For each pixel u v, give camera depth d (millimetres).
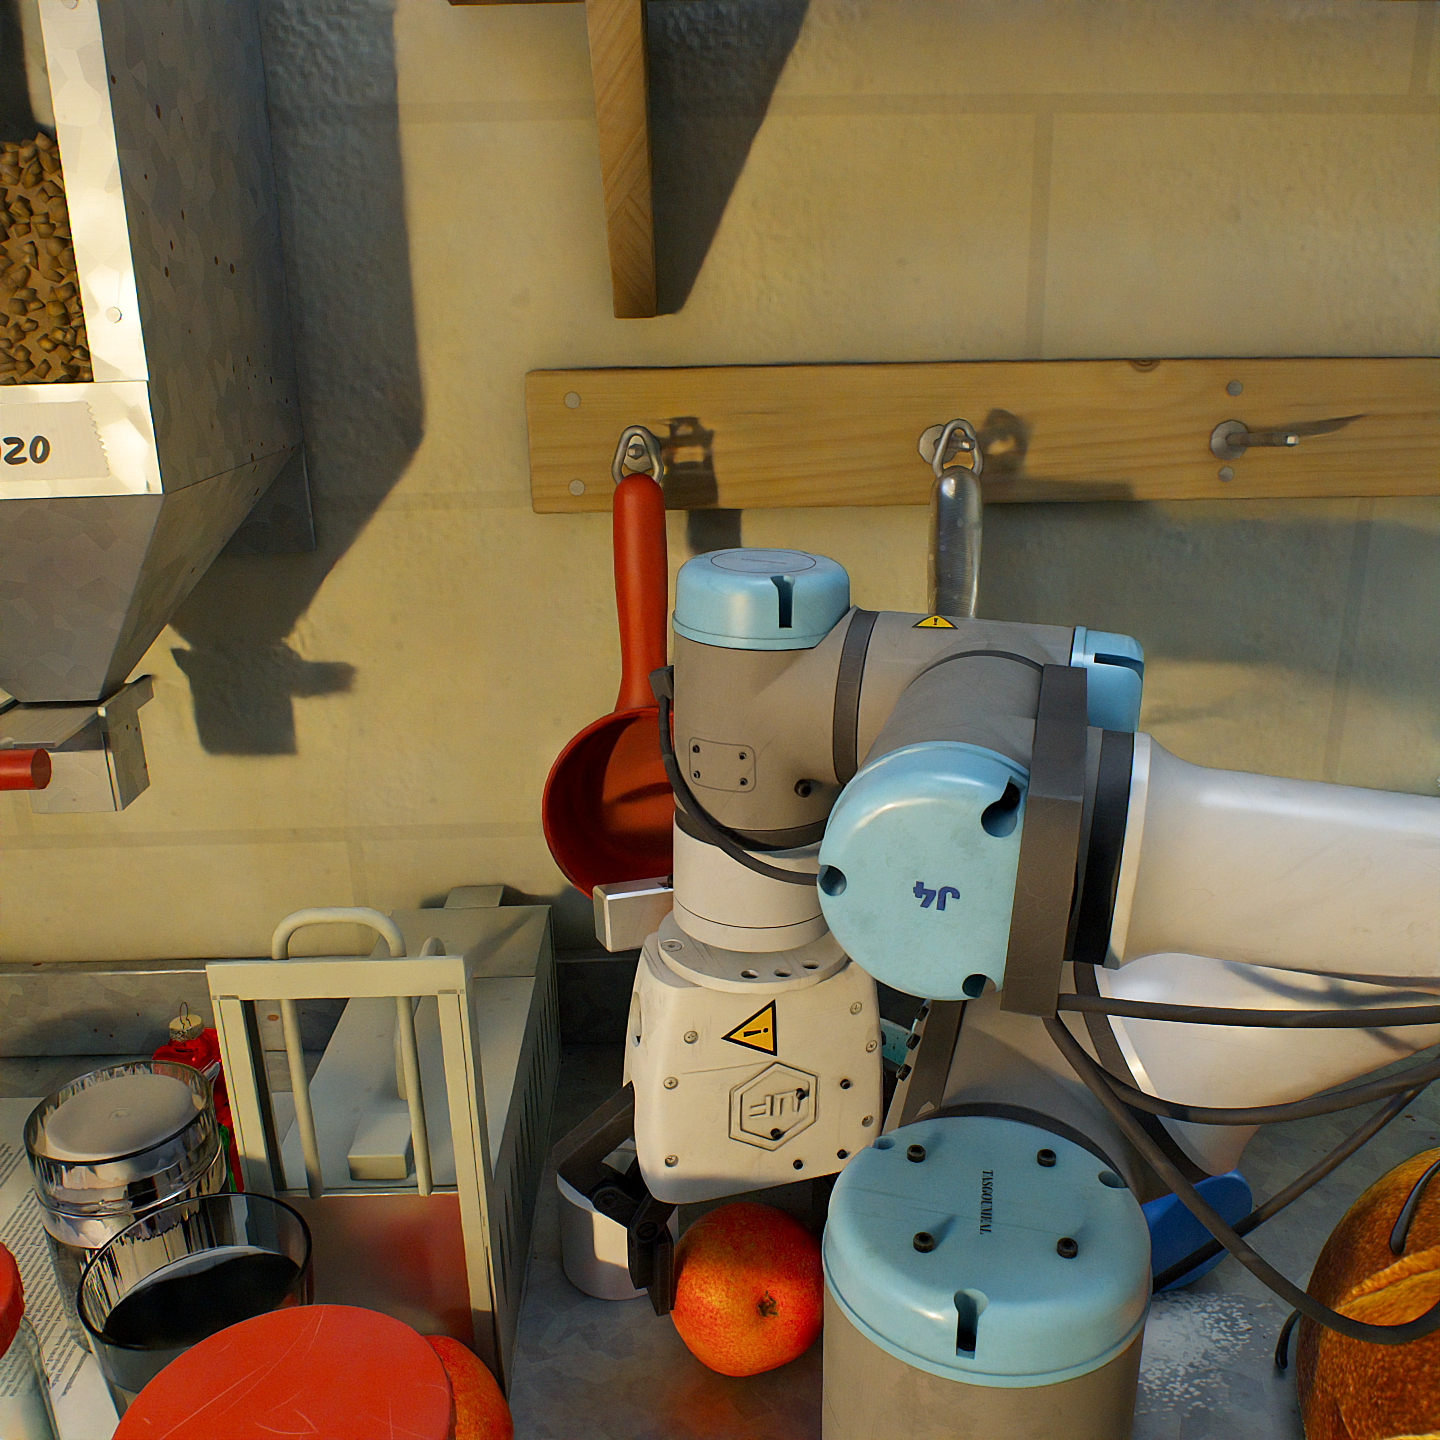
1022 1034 442
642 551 635
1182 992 423
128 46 479
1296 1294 293
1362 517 733
